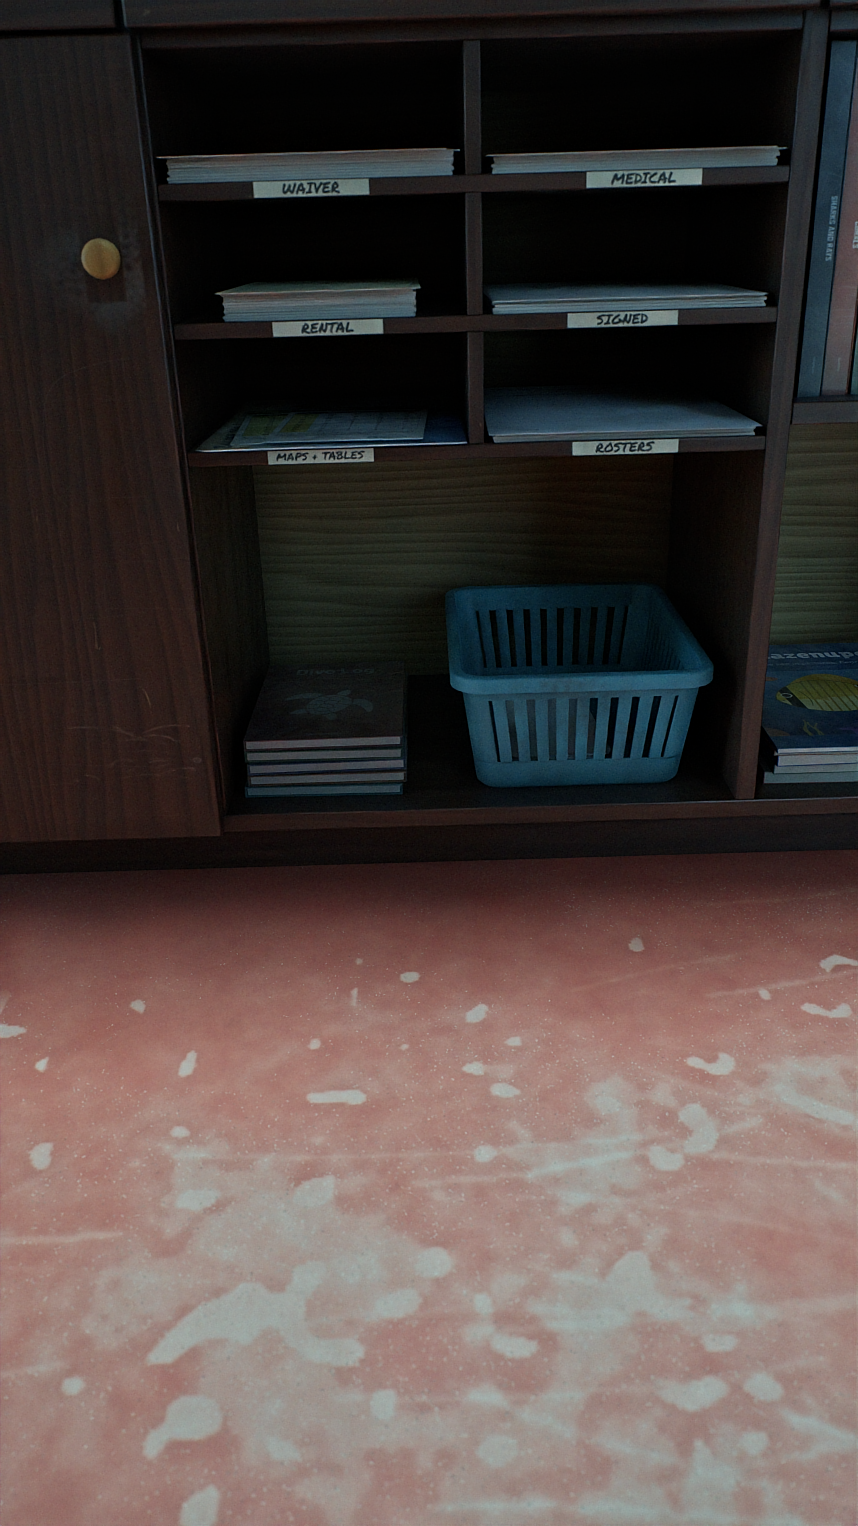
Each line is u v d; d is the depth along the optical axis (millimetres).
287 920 1052
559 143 1167
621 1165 768
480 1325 659
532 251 1208
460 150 941
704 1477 576
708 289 965
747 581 1010
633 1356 638
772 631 1382
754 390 971
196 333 903
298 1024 914
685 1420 603
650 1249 704
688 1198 740
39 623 979
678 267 1216
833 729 1101
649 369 1258
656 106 1155
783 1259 695
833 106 868
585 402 1083
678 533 1283
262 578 1348
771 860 1127
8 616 976
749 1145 781
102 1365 642
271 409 1136
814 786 1095
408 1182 759
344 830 1126
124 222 854
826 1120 801
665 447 942
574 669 1327
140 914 1068
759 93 932
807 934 1009
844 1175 754
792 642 1388
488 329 904
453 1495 571
